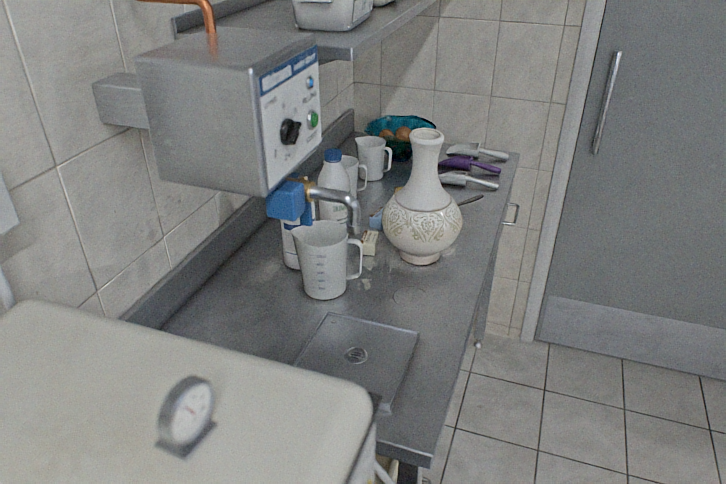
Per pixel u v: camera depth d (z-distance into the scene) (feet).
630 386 7.332
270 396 2.092
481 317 7.650
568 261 7.213
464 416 6.934
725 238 6.384
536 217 7.041
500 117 6.542
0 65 2.526
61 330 2.403
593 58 5.883
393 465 4.464
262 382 2.151
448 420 6.883
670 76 5.729
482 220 5.177
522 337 8.025
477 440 6.632
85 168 3.113
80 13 2.890
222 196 4.528
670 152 6.109
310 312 4.072
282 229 4.380
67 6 2.807
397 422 3.237
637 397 7.173
